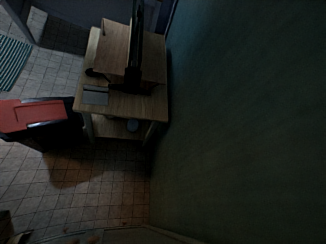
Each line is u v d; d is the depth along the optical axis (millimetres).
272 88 441
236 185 523
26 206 1388
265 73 468
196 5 1014
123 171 1669
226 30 675
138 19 988
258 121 469
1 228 1335
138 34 1138
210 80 745
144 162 1765
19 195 1406
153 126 1366
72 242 526
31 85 1795
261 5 529
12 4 1765
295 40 414
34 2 1964
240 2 623
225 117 610
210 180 659
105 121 1630
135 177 1676
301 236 368
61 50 2080
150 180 1667
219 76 680
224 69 653
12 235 1329
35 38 2049
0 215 1308
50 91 1819
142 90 1226
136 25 1080
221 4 742
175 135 1103
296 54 404
